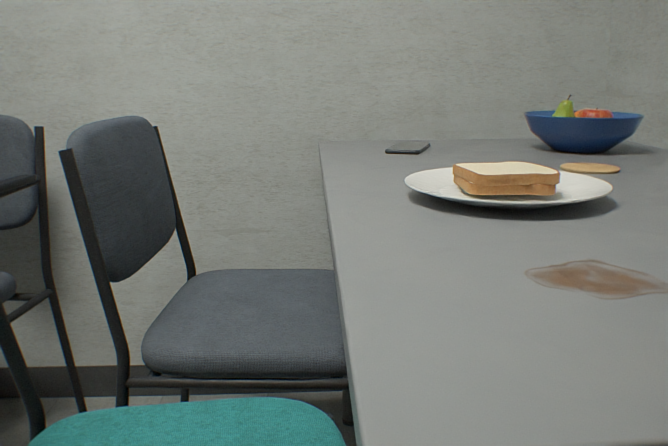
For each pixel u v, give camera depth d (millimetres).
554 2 1495
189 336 1042
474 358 333
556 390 297
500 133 1570
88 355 1672
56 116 1510
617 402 284
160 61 1489
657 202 729
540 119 1178
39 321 1642
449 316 392
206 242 1607
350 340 359
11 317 1276
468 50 1515
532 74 1536
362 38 1497
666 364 320
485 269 485
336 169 1013
